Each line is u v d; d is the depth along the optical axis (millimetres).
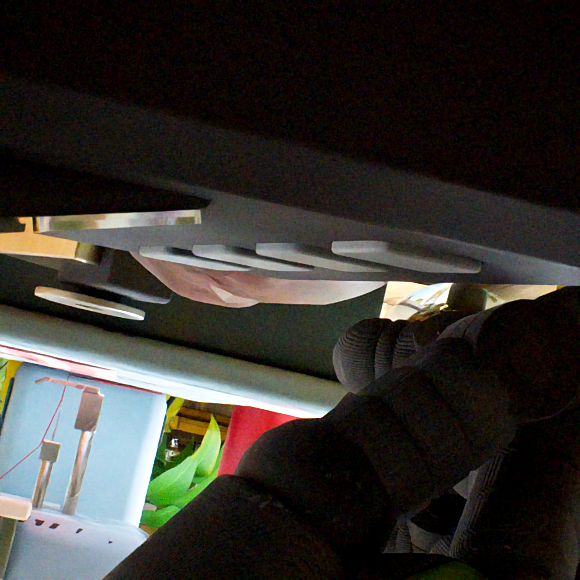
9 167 126
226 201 135
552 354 194
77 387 750
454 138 135
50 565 705
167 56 120
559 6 141
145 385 856
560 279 163
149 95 119
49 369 996
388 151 131
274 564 171
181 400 2826
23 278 505
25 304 505
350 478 180
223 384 501
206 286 340
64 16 116
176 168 125
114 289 411
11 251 437
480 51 136
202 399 911
